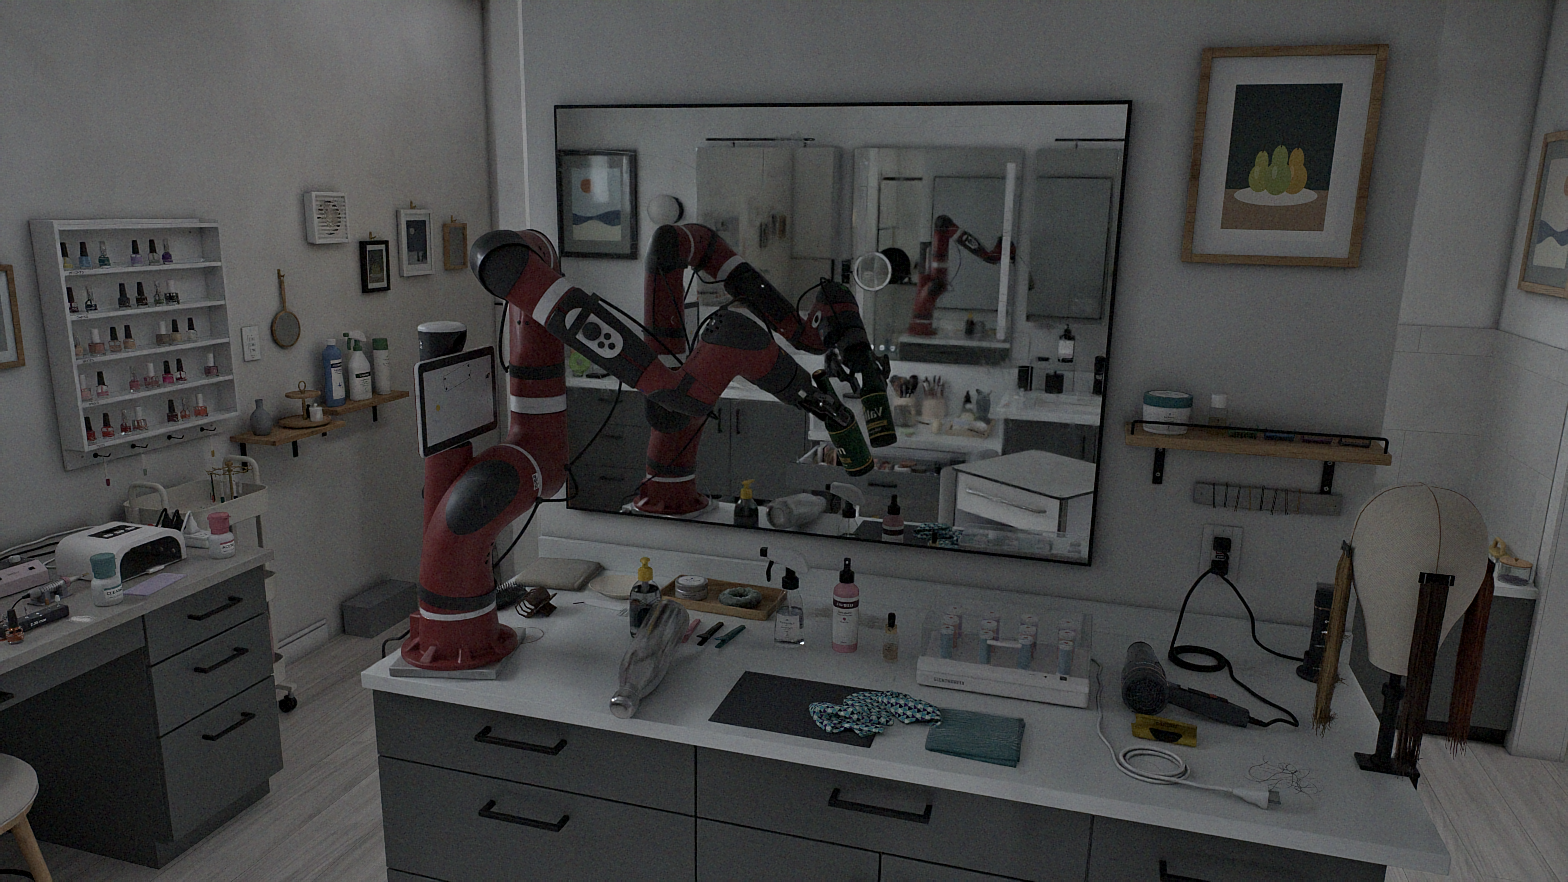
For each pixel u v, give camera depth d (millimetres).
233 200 3436
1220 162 1878
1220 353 1954
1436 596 1447
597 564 2409
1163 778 1558
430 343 1781
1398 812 1501
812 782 1687
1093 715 1771
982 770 1591
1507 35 3614
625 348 1761
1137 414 2021
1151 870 1552
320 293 3855
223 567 2701
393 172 4193
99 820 2691
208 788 2723
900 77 2014
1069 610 2126
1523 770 3270
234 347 3490
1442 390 3897
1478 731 3440
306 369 3818
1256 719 1732
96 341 2945
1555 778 3227
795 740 1670
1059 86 1936
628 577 2339
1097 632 2118
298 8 3638
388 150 4153
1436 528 1452
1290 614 2019
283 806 2952
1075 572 2122
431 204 4446
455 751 1886
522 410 1970
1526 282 3525
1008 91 1964
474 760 1878
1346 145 1816
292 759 3198
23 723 2696
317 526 3941
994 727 1706
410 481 4464
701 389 1771
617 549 2402
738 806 1737
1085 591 2125
